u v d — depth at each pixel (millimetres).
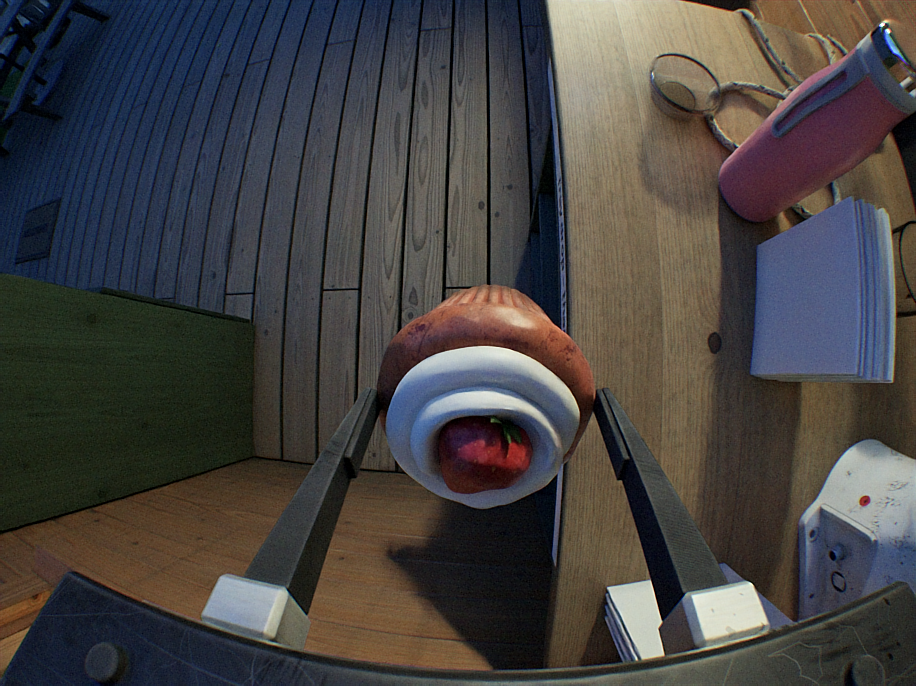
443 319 112
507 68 1326
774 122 201
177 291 1428
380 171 1352
